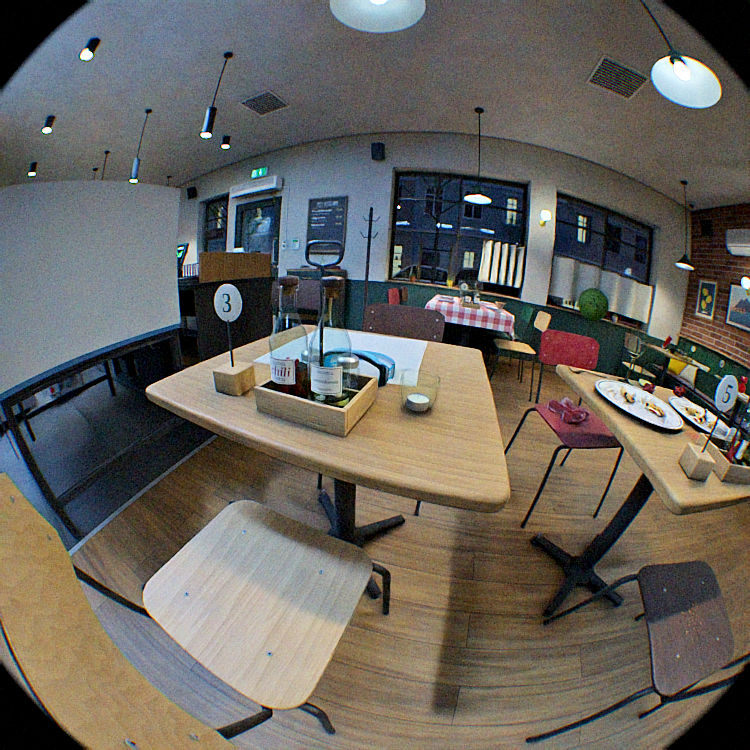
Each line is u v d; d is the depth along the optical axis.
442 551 0.914
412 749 0.211
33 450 0.785
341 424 0.363
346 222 3.276
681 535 0.648
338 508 0.817
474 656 0.495
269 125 2.304
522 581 0.741
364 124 2.458
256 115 2.004
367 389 0.427
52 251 0.399
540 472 1.355
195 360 1.439
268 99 1.718
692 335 1.955
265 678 0.213
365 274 3.156
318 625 0.327
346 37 0.918
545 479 0.928
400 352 0.769
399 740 0.244
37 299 0.389
